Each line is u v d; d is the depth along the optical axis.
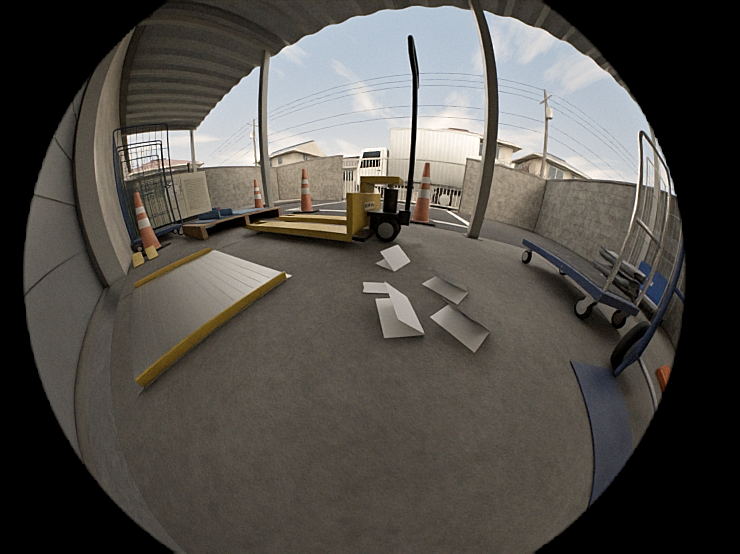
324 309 0.421
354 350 0.310
